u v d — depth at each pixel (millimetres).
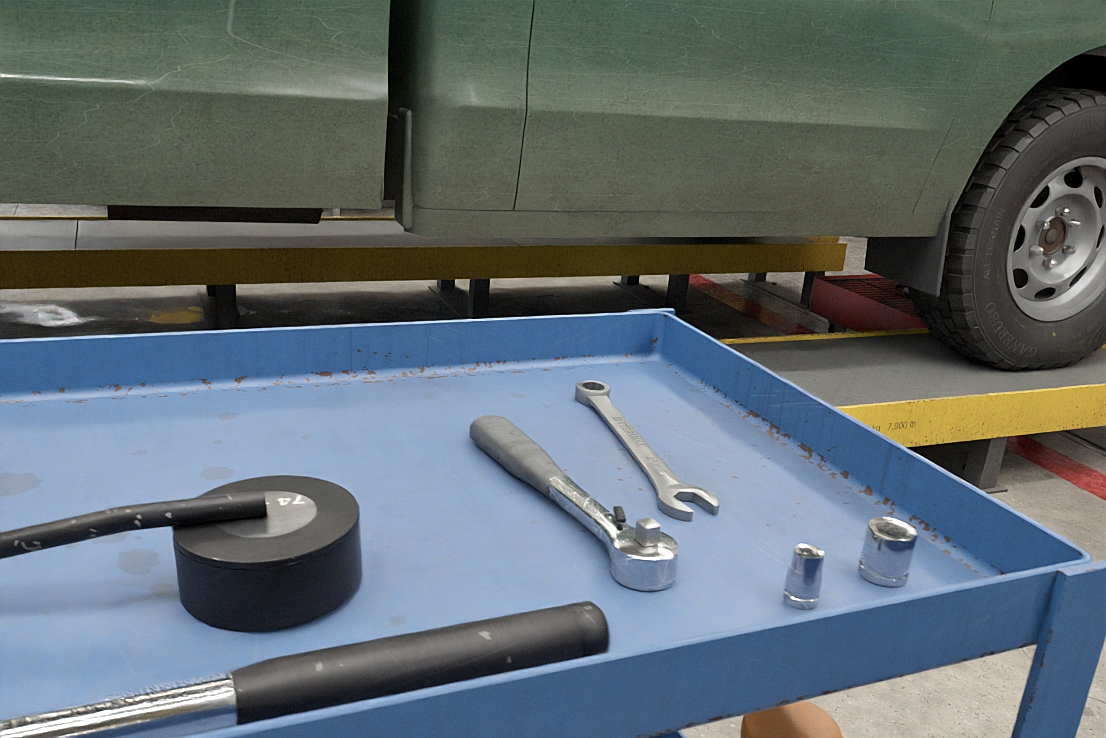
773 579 512
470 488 582
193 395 681
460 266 3607
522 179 1952
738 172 2132
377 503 555
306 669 379
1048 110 2471
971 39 2229
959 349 2753
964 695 1798
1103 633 487
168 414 647
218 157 1722
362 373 740
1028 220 2604
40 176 1632
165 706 360
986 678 1853
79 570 468
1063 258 2743
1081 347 2763
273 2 1667
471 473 601
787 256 4151
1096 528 2493
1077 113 2477
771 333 3907
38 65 1566
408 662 393
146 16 1605
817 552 487
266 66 1697
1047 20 2292
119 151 1659
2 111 1569
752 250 4073
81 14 1570
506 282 4319
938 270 2444
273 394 694
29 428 610
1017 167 2457
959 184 2370
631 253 3861
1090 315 2755
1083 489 2716
